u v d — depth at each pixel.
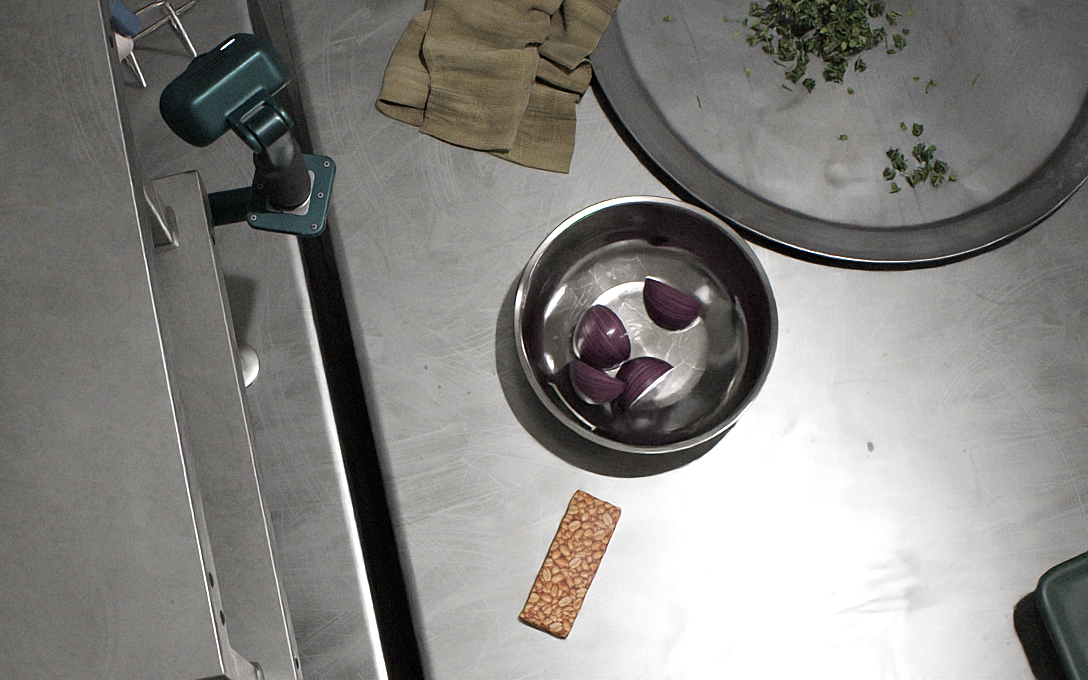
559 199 1.816
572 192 1.816
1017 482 1.721
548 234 1.812
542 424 1.782
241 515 1.450
